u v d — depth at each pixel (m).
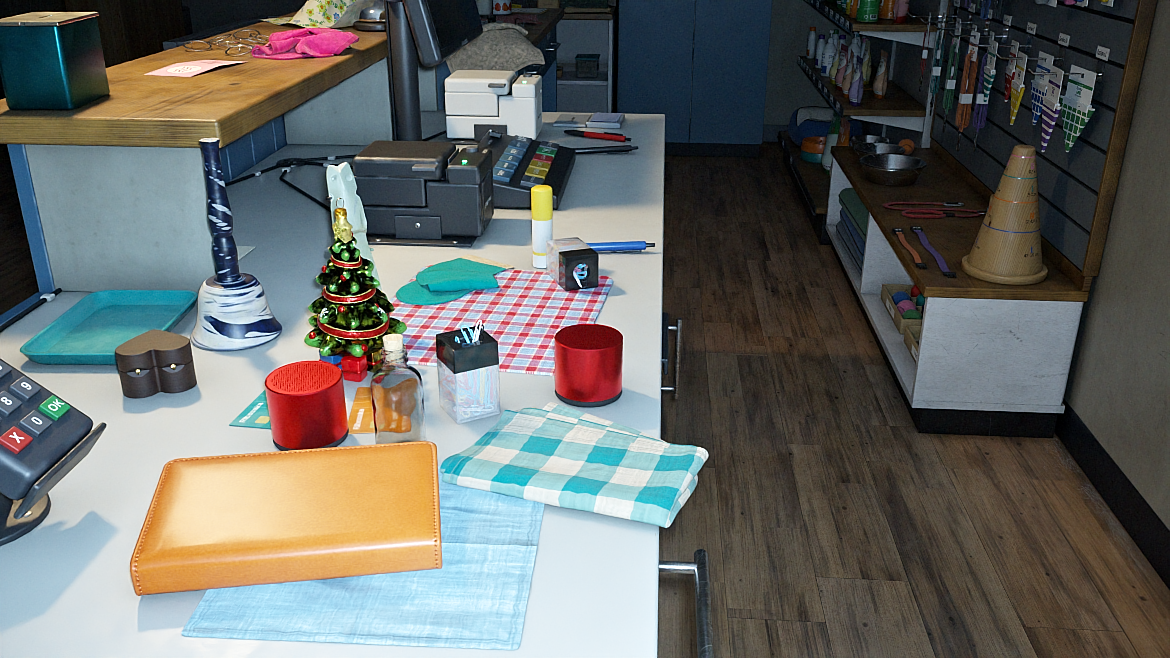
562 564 0.673
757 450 2.620
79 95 1.079
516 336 1.019
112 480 0.767
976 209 3.181
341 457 0.721
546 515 0.726
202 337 0.993
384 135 1.804
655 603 0.636
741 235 4.307
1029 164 2.503
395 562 0.650
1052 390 2.621
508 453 0.789
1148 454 2.217
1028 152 2.497
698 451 0.787
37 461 0.663
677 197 4.855
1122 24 2.339
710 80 5.434
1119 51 2.350
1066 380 2.631
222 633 0.607
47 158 1.075
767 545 2.233
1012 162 2.520
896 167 3.567
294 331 1.034
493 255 1.258
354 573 0.649
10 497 0.660
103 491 0.753
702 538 2.256
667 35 5.360
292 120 1.806
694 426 2.738
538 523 0.715
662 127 1.975
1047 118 2.499
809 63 5.088
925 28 3.829
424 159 1.271
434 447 0.736
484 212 1.316
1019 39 3.013
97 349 0.980
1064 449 2.632
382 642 0.600
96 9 7.501
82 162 1.074
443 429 0.844
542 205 1.182
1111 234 2.434
